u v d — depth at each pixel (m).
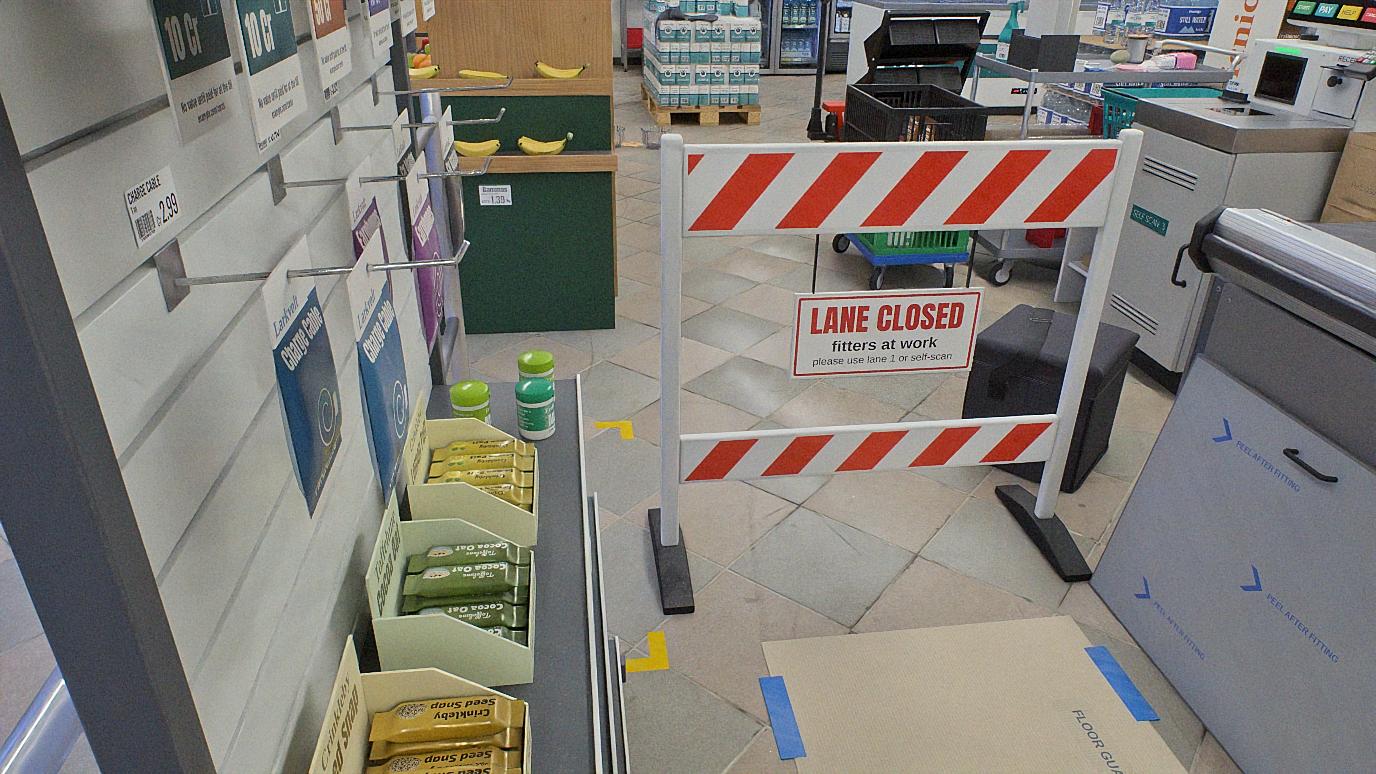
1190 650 1.777
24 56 0.386
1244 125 2.588
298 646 0.713
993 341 2.429
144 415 0.477
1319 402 1.567
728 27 6.655
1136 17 5.128
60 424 0.372
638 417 2.774
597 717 0.829
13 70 0.378
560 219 3.164
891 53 4.283
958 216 1.844
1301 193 2.672
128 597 0.416
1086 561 2.179
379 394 0.527
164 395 0.502
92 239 0.434
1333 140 2.609
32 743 0.492
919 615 1.993
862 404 2.878
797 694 1.776
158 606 0.445
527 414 1.268
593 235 3.207
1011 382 2.434
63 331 0.373
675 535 2.100
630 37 9.308
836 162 1.757
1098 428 2.464
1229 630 1.691
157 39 0.406
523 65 3.229
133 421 0.465
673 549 2.098
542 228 3.169
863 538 2.242
